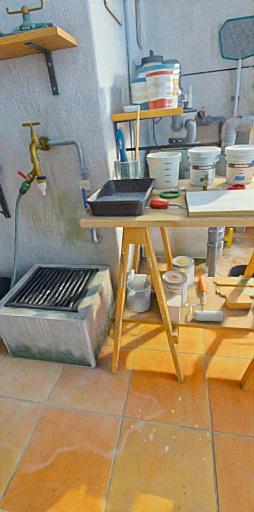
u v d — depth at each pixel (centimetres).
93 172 111.6
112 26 109.4
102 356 119.0
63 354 112.7
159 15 192.6
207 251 170.4
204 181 83.3
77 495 74.9
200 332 126.2
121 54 126.4
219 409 92.9
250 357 110.9
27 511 72.4
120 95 125.5
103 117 100.4
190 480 75.5
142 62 142.5
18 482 78.9
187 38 195.9
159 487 74.8
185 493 73.0
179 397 98.3
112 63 110.5
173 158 88.0
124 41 132.7
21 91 100.7
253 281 109.1
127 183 91.9
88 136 104.5
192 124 155.8
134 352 119.6
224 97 210.1
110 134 110.1
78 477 78.8
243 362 109.0
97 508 71.8
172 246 188.1
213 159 88.0
